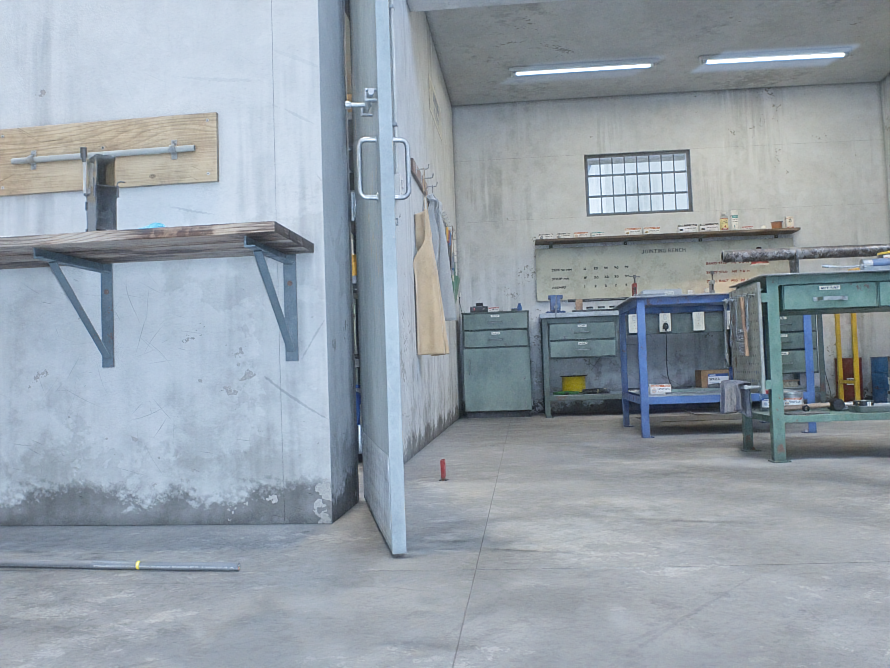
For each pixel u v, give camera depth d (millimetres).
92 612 1658
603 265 7965
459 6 5025
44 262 2583
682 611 1539
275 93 2636
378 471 2361
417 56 5387
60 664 1354
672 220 7944
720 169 7914
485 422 6974
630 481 3247
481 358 7569
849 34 6599
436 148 6451
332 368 2652
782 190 7847
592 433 5515
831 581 1694
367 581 1850
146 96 2681
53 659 1379
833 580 1700
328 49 2762
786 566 1834
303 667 1317
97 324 2671
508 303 8078
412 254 4751
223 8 2664
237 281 2627
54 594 1804
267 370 2607
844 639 1342
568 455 4250
